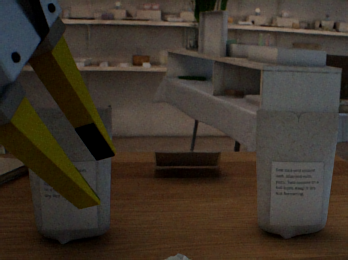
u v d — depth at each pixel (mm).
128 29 4783
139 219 656
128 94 4954
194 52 2989
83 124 359
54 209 544
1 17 250
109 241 579
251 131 2161
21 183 759
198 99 2822
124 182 808
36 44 280
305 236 646
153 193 765
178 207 713
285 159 613
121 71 4872
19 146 284
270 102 2095
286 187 614
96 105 4884
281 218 622
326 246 620
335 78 2209
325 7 5319
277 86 2091
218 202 748
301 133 618
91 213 561
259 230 654
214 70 2588
